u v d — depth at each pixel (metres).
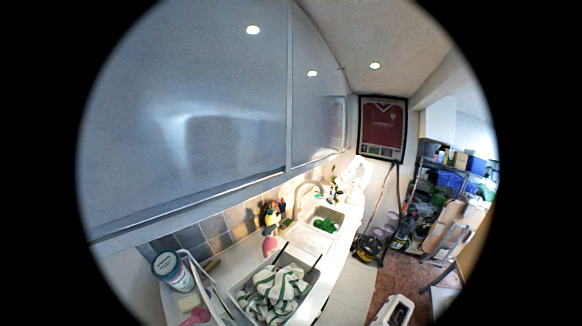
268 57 0.191
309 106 0.372
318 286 0.381
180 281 0.145
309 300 0.312
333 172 1.712
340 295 0.722
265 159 0.263
